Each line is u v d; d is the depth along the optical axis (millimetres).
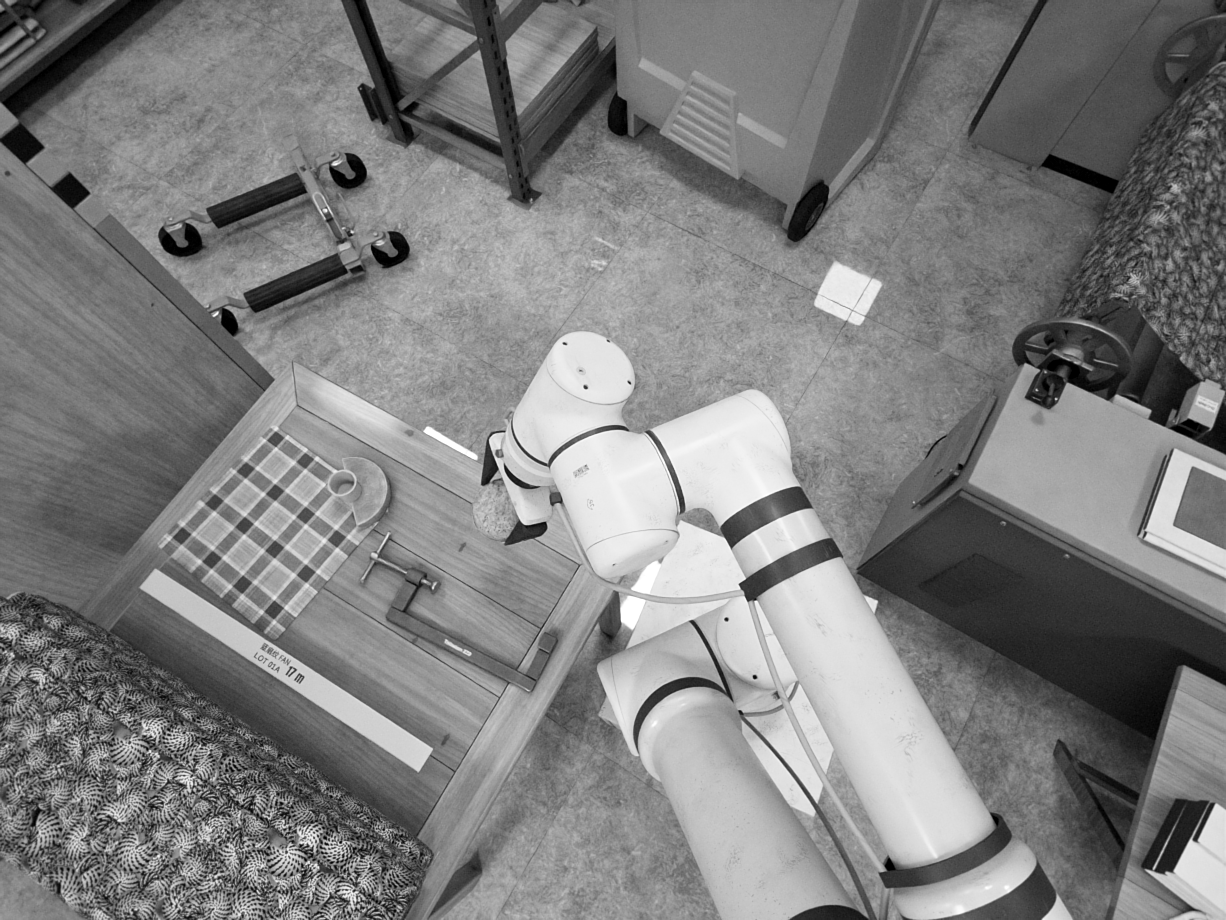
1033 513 1288
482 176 2604
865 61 1964
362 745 1161
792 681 1073
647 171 2601
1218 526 1239
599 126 2685
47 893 1780
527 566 1267
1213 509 1251
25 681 1000
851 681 657
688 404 2247
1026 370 1396
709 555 1432
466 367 2310
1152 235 1491
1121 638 1451
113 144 2683
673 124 2348
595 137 2665
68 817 936
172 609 1249
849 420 2218
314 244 2502
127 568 1277
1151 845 1197
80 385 1409
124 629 1238
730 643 1090
